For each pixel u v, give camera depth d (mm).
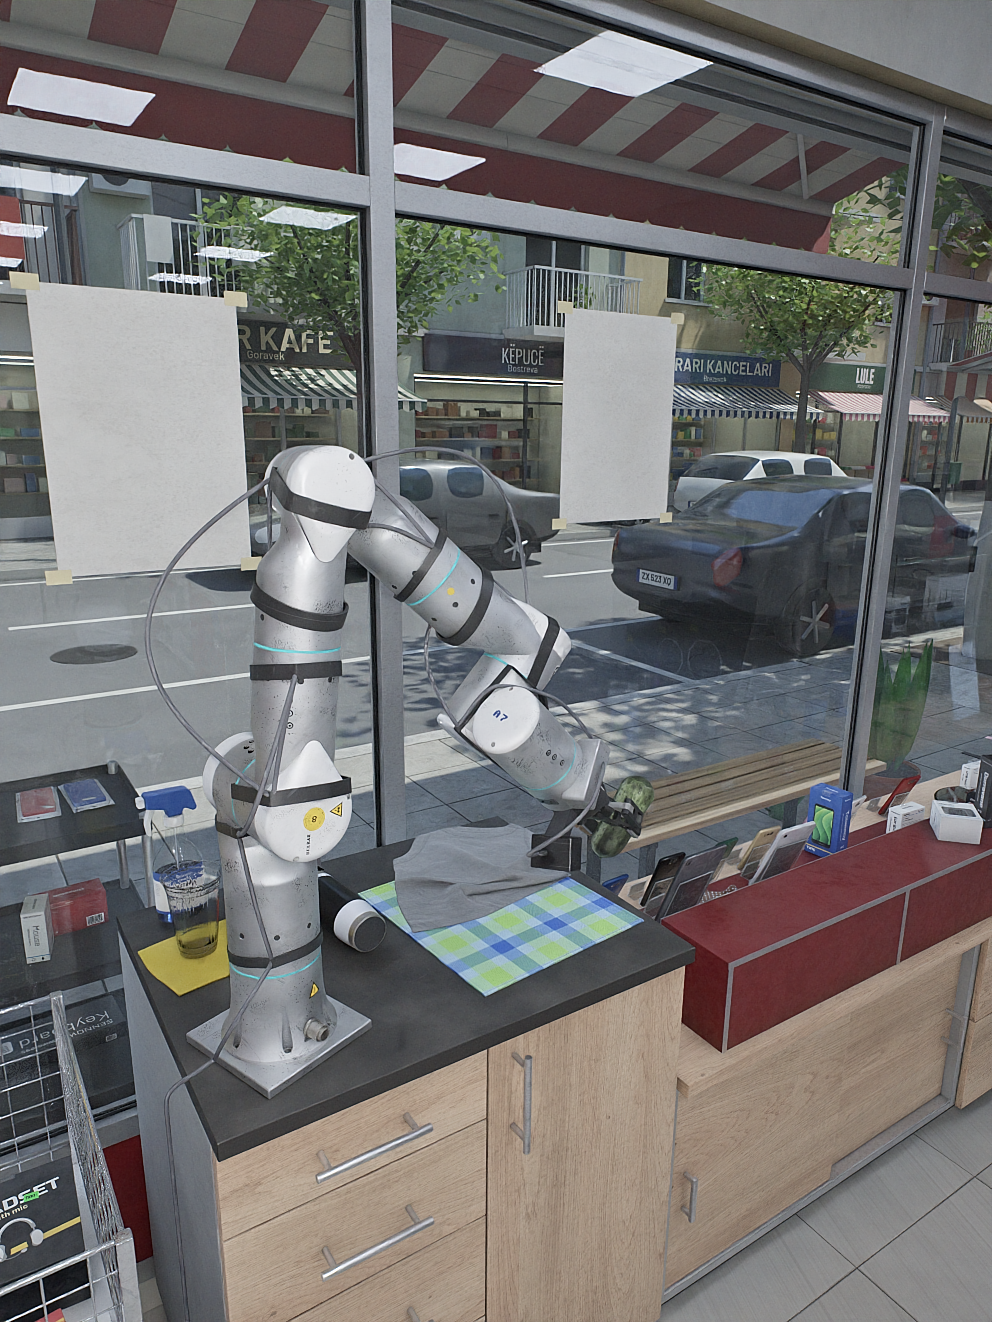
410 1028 1305
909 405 2647
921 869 1987
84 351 1474
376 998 1372
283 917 1178
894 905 1903
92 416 1501
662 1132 1614
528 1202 1457
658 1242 1683
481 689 1245
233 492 1655
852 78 2237
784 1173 1925
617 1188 1578
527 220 1833
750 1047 1695
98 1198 1312
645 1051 1537
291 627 1049
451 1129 1328
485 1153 1378
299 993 1217
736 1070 1664
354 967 1449
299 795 1072
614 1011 1470
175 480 1595
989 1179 2176
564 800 1240
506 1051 1354
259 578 1059
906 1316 1838
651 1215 1652
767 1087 1814
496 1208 1419
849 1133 2089
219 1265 1185
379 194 1657
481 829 1945
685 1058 1664
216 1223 1164
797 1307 1853
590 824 1434
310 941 1218
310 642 1059
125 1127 1788
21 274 1403
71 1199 1430
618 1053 1499
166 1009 1340
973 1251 1985
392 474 1793
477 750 1240
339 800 1116
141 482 1565
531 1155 1436
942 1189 2145
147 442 1556
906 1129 2190
